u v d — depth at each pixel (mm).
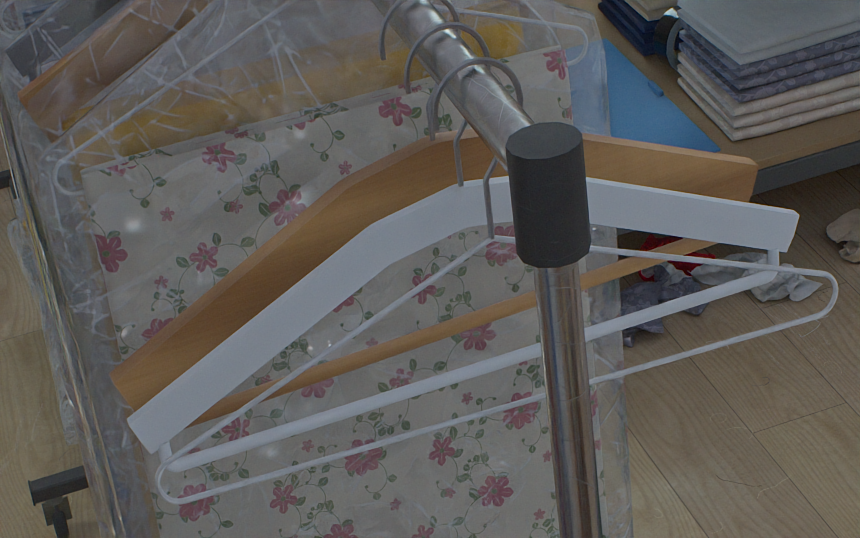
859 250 3912
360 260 1066
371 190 1101
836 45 3792
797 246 4023
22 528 3560
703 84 3920
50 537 3526
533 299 1178
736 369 3684
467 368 1123
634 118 3955
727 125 3846
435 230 1075
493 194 1077
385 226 1063
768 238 1153
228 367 1066
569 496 982
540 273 923
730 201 1138
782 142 3801
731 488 3387
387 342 1154
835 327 3758
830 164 3803
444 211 1071
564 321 933
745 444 3487
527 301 1177
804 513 3305
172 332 1092
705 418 3568
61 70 1426
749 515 3320
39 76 1434
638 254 1064
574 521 988
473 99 968
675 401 3624
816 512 3303
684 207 1123
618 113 3983
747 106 3790
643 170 1167
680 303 1152
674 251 1204
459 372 1121
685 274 3946
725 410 3580
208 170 1372
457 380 1121
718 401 3606
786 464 3423
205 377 1064
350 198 1098
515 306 1175
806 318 1116
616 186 1102
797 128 3841
